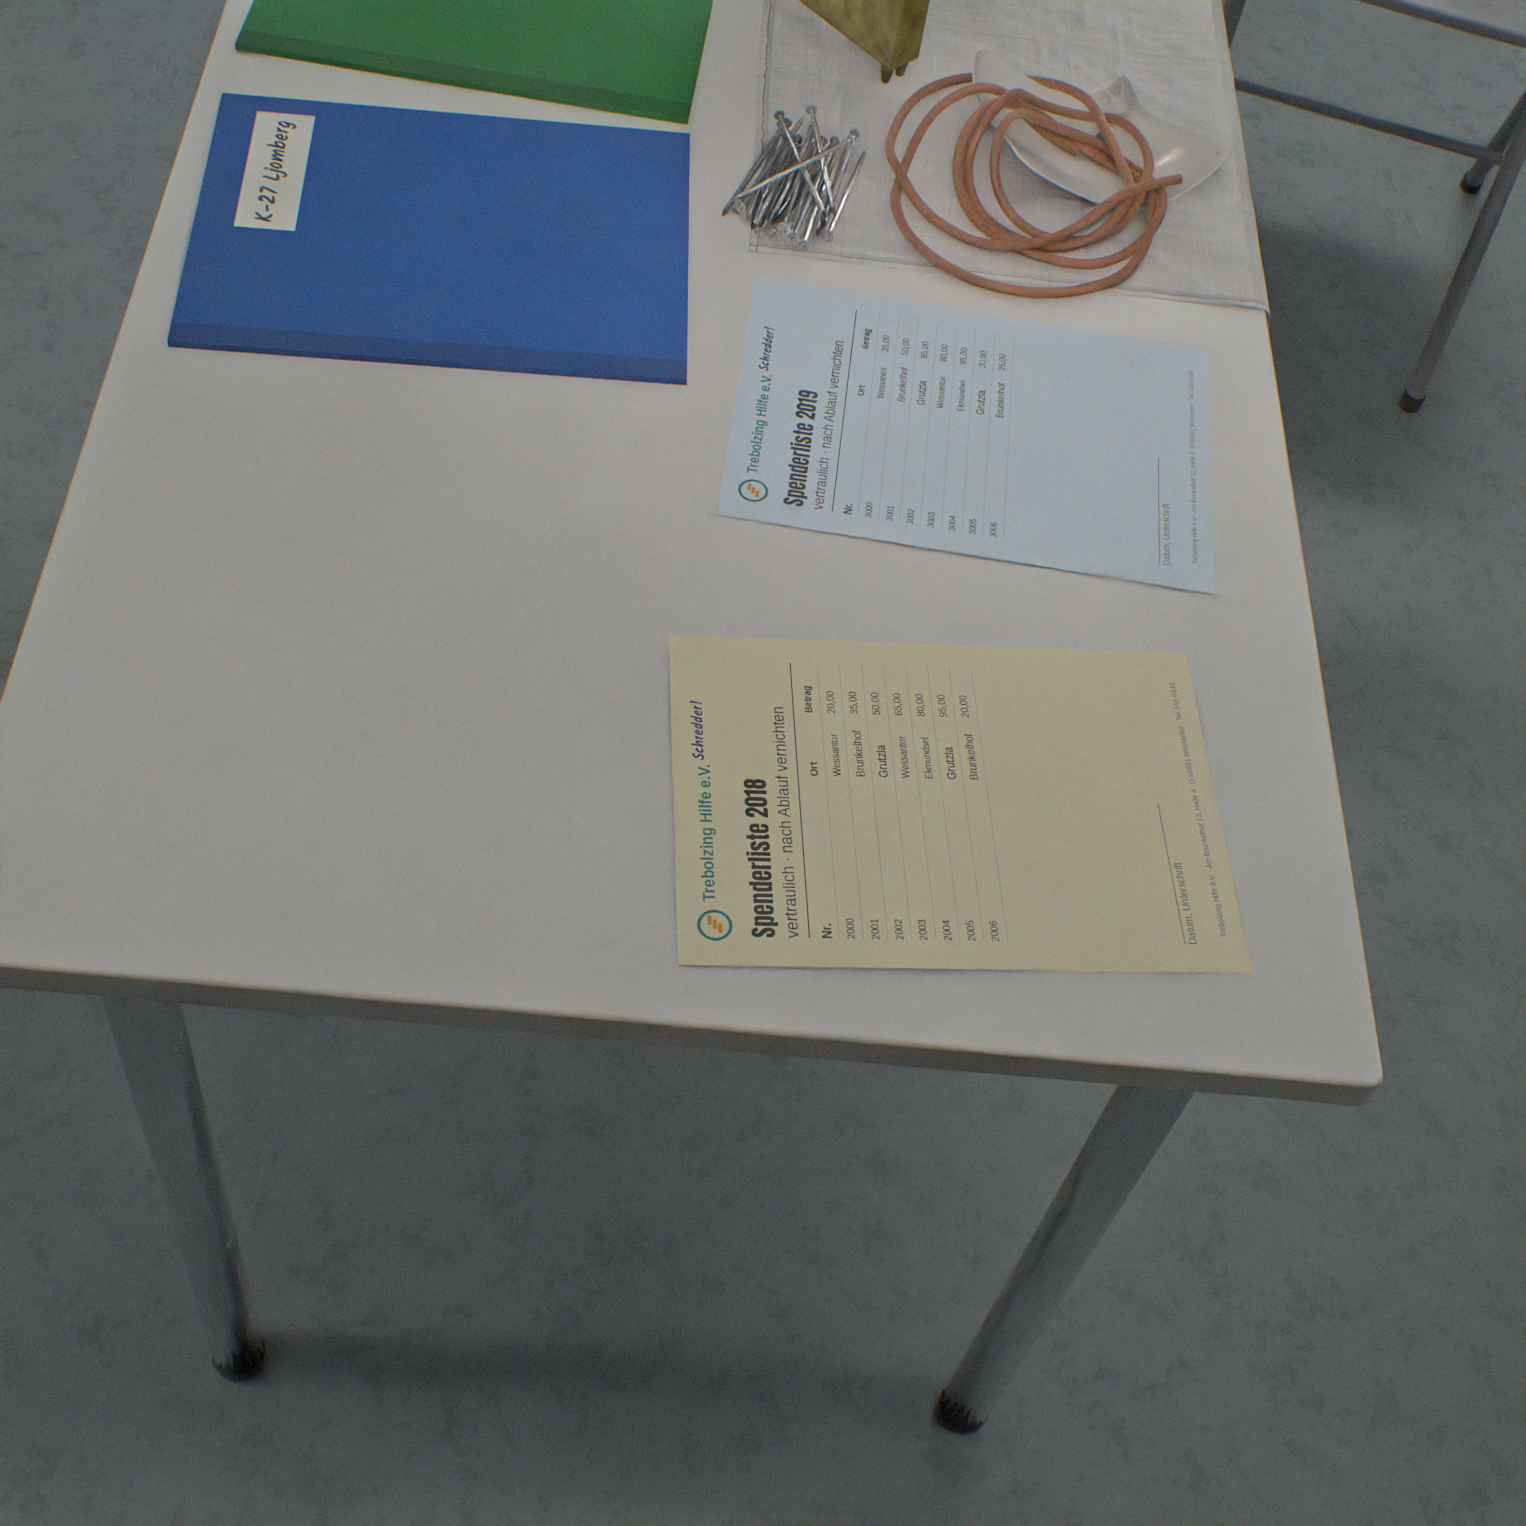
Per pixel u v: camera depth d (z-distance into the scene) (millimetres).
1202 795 1113
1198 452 1267
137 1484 1548
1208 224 1395
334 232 1283
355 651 1102
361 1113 1743
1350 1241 1783
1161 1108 1161
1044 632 1168
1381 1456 1675
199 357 1215
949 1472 1625
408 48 1398
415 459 1188
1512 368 2478
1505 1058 1910
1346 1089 1025
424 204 1308
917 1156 1781
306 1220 1683
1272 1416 1683
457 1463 1585
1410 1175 1827
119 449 1166
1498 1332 1750
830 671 1131
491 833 1046
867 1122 1794
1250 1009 1038
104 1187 1679
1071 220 1382
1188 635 1179
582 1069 1792
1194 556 1215
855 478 1219
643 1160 1749
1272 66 2782
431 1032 1795
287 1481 1562
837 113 1419
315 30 1398
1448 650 2199
